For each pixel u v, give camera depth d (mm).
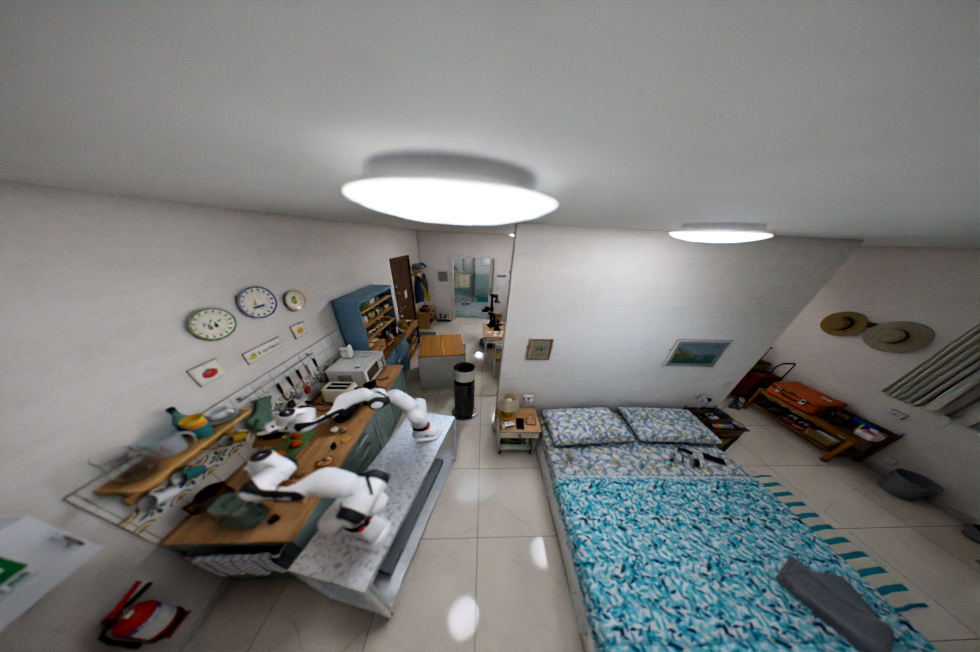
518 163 335
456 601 1473
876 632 1121
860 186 371
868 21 109
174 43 141
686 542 1454
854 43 120
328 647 1290
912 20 107
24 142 342
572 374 2310
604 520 1559
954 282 2133
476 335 5485
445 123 226
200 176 525
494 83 164
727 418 2469
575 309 1913
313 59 149
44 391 832
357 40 133
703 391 2512
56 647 879
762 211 652
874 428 2432
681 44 126
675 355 2210
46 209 821
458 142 270
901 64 132
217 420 1295
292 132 263
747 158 278
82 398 913
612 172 357
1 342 754
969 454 2036
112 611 964
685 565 1354
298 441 1693
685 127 213
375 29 125
